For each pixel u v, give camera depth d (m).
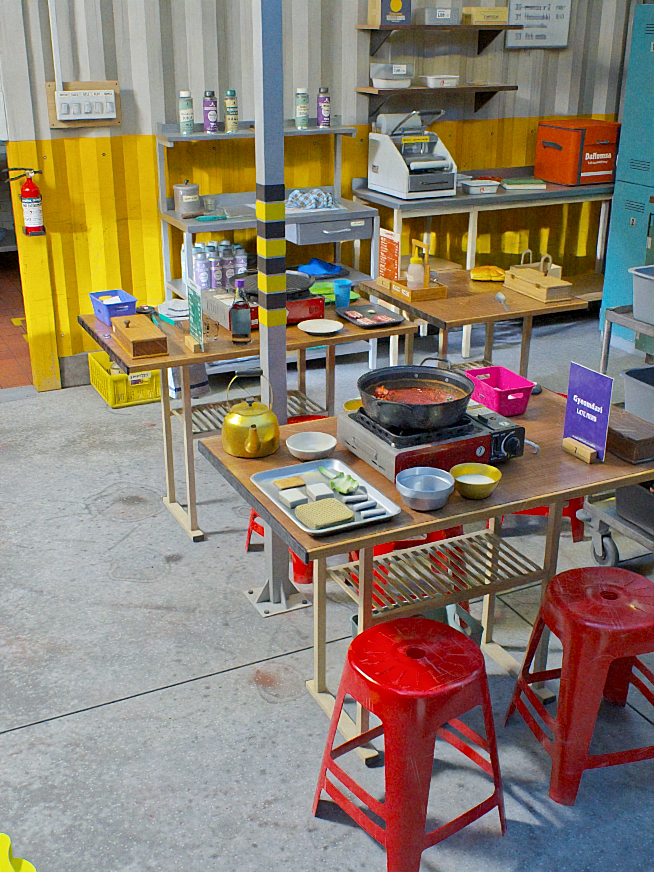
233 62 4.973
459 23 5.392
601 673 2.318
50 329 4.980
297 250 5.471
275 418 2.491
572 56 5.773
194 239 5.202
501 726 2.682
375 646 2.224
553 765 2.417
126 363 3.145
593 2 5.751
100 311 3.589
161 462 4.268
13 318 6.304
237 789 2.461
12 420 4.710
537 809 2.401
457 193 5.329
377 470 2.367
